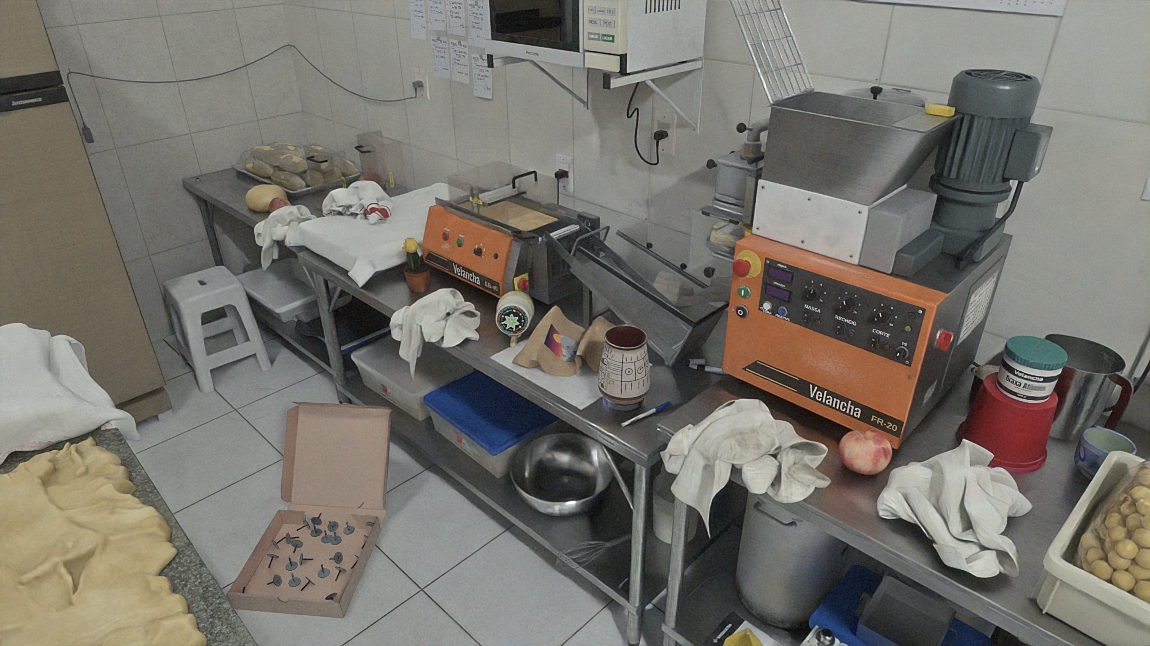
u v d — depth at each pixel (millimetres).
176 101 3240
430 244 2357
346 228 2487
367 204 2522
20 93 2253
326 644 2044
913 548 1215
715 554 2323
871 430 1373
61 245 2478
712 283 1891
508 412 2439
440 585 2226
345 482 2493
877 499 1319
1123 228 1403
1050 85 1403
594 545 2078
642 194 2264
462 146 2832
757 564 1778
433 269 2442
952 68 1517
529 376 1863
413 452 2784
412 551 2347
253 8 3340
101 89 3014
